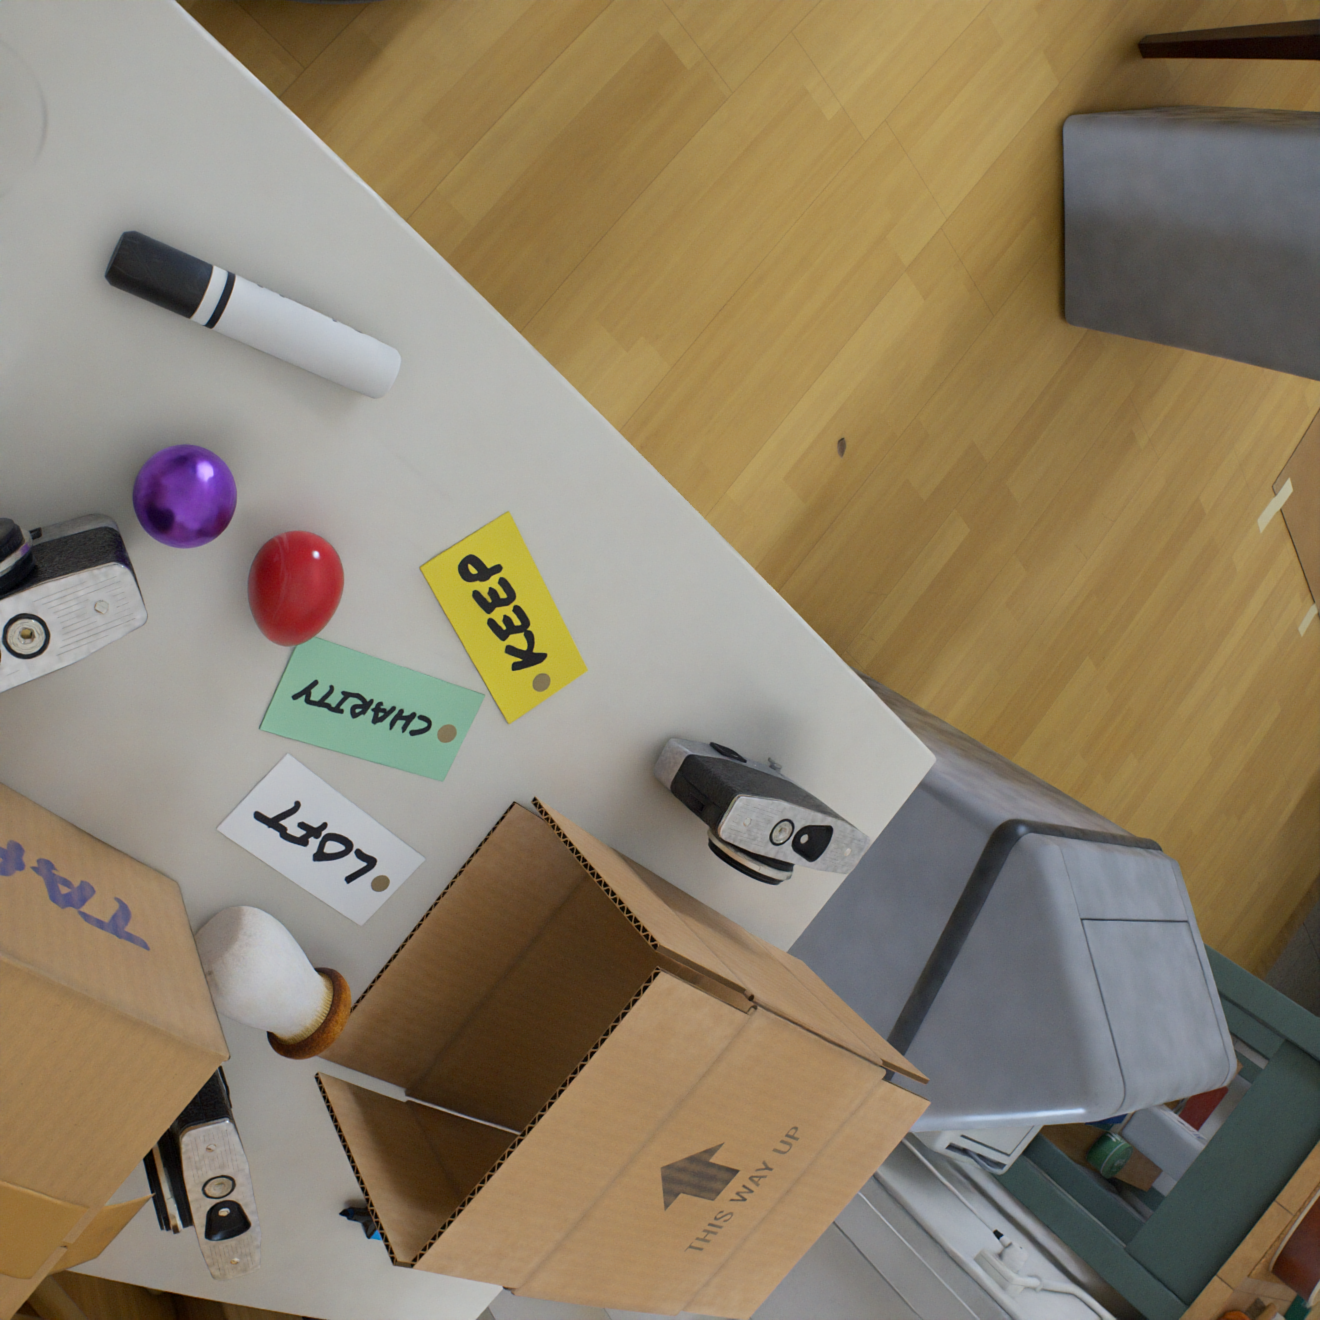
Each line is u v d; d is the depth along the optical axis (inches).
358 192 16.92
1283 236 52.13
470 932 23.75
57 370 15.45
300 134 16.05
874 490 65.24
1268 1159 63.52
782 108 52.20
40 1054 13.88
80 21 13.66
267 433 17.66
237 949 19.09
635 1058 18.88
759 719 26.25
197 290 15.38
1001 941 42.22
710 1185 21.79
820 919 49.99
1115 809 96.01
